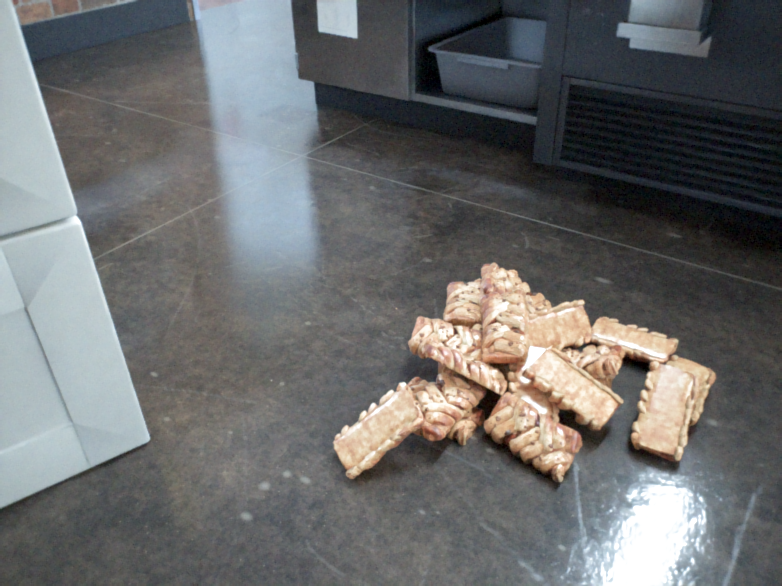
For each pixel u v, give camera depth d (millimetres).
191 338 1226
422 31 1918
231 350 1194
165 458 987
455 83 1935
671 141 1443
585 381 1012
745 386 1086
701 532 861
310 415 1055
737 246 1454
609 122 1510
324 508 907
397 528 878
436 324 1116
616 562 828
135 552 855
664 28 1248
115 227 1592
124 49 3008
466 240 1502
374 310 1286
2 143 713
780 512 883
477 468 958
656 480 932
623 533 863
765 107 1300
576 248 1462
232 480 950
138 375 1143
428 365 1148
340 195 1707
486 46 2148
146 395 1101
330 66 2097
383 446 934
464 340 1093
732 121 1351
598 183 1705
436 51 1885
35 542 870
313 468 965
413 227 1557
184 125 2163
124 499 926
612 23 1391
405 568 829
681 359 1101
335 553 849
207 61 2801
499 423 983
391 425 943
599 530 867
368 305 1300
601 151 1560
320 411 1062
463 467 960
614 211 1601
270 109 2273
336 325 1249
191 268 1429
